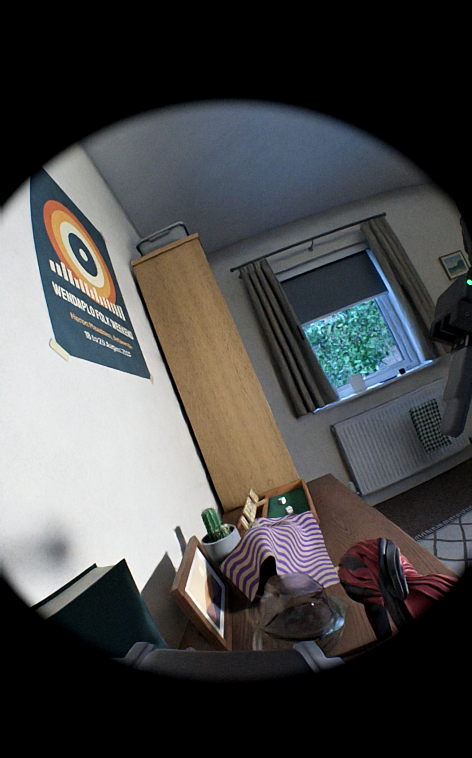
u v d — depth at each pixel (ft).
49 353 1.290
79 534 1.013
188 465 2.772
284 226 7.448
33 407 1.052
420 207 7.103
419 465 6.108
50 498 0.951
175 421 2.946
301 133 4.538
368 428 6.319
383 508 6.127
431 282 6.884
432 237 6.988
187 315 3.404
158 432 2.337
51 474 1.008
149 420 2.250
